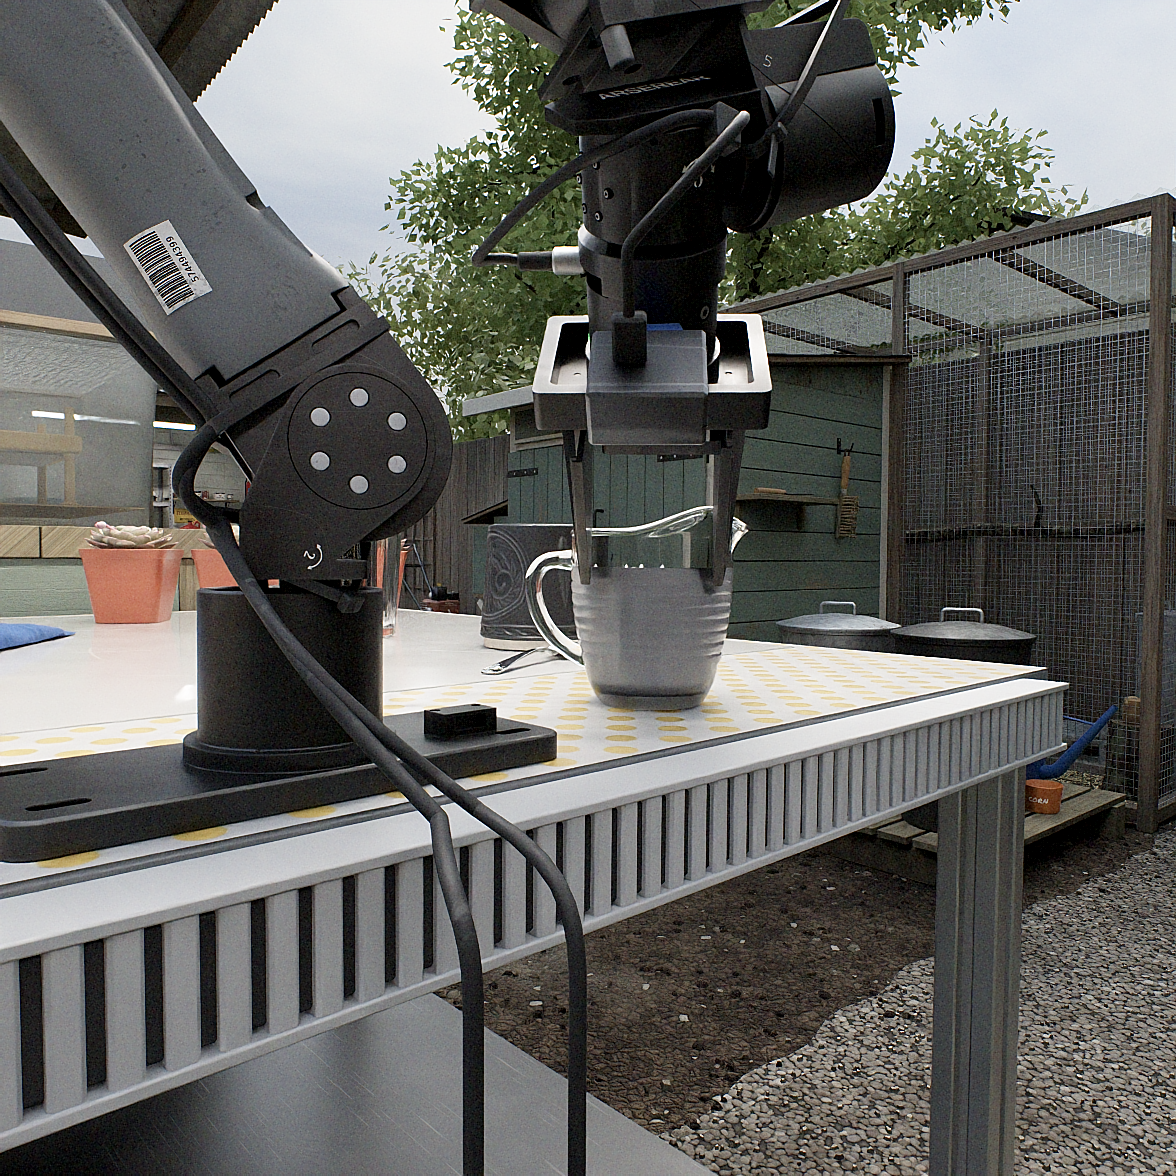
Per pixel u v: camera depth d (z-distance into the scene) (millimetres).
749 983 1757
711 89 339
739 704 481
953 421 4550
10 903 208
